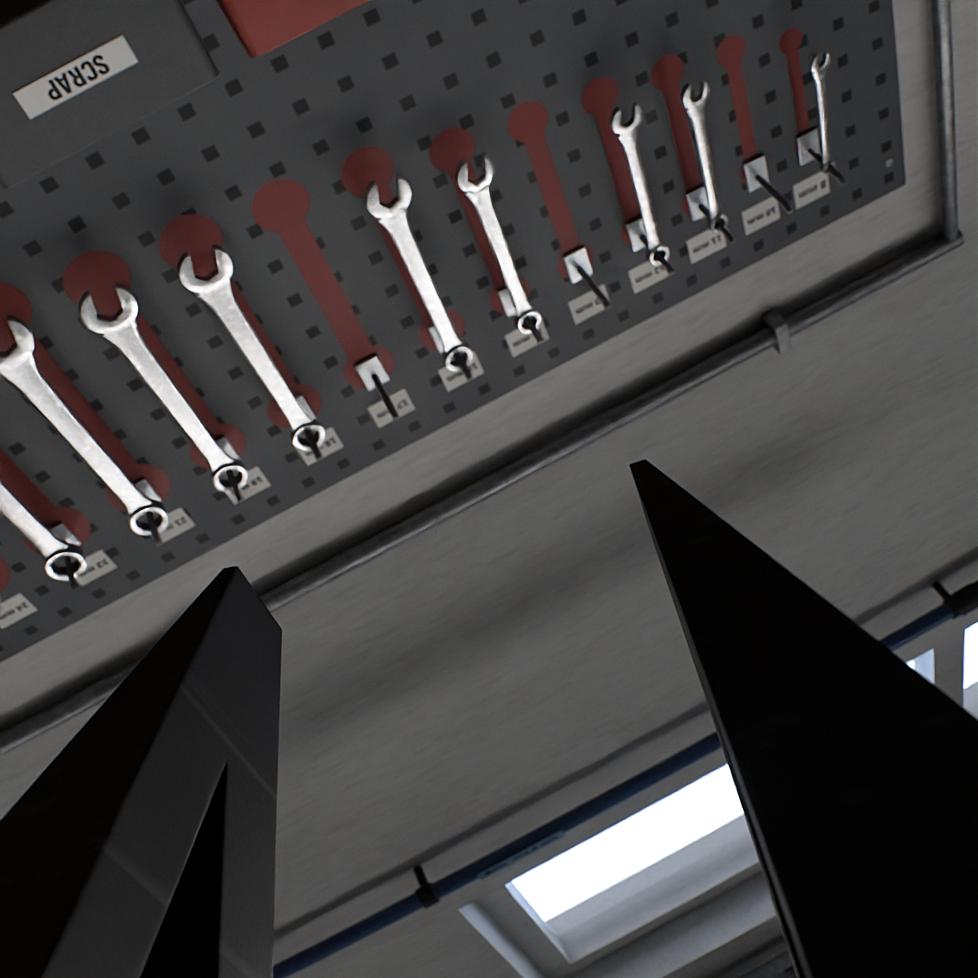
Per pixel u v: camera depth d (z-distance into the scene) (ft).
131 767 0.289
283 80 2.734
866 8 3.198
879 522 5.133
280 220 2.974
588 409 3.993
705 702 5.584
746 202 3.505
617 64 3.034
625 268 3.500
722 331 3.987
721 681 0.248
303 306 3.169
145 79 2.122
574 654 4.910
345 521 3.912
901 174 3.663
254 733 0.348
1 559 3.340
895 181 3.673
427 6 2.743
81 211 2.757
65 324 2.936
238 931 0.317
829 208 3.645
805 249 3.880
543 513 4.255
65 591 3.509
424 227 3.148
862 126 3.475
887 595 5.580
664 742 5.690
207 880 0.316
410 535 3.944
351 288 3.189
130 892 0.274
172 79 2.142
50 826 0.278
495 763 5.241
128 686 0.319
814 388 4.366
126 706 0.312
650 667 5.196
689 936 7.980
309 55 2.717
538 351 3.588
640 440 4.193
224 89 2.695
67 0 1.979
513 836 5.748
